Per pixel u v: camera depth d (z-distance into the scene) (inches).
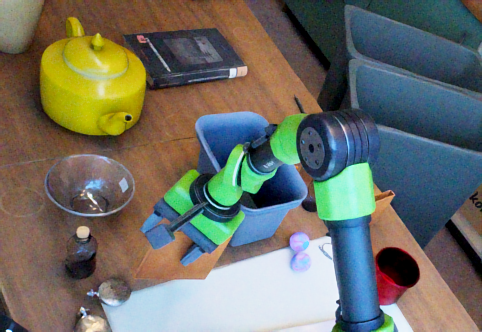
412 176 64.20
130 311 33.05
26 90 39.35
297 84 52.86
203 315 34.84
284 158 23.64
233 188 27.52
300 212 43.39
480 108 69.92
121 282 33.37
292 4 117.49
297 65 114.59
